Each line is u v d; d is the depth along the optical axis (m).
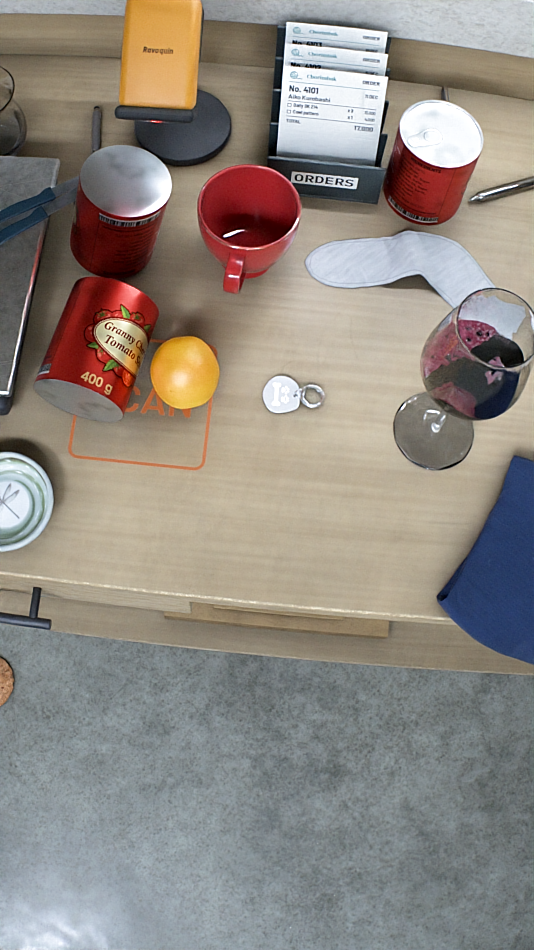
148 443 0.888
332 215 0.970
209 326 0.929
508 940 1.462
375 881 1.523
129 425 0.895
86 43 1.043
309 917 1.506
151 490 0.872
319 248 0.954
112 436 0.892
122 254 0.900
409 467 0.868
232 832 1.571
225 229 0.945
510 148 0.996
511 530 0.819
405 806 1.570
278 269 0.949
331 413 0.891
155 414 0.898
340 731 1.628
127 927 1.513
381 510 0.855
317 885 1.527
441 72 1.006
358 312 0.928
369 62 0.882
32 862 1.563
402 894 1.511
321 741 1.623
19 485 0.870
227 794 1.596
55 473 0.881
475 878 1.511
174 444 0.887
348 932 1.491
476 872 1.515
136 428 0.894
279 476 0.871
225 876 1.542
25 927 1.518
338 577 0.835
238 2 0.917
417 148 0.872
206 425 0.891
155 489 0.872
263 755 1.619
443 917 1.489
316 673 1.668
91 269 0.933
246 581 0.837
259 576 0.838
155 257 0.960
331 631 1.457
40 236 0.920
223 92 1.036
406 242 0.941
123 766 1.623
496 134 1.004
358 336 0.919
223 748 1.627
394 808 1.570
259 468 0.875
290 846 1.556
